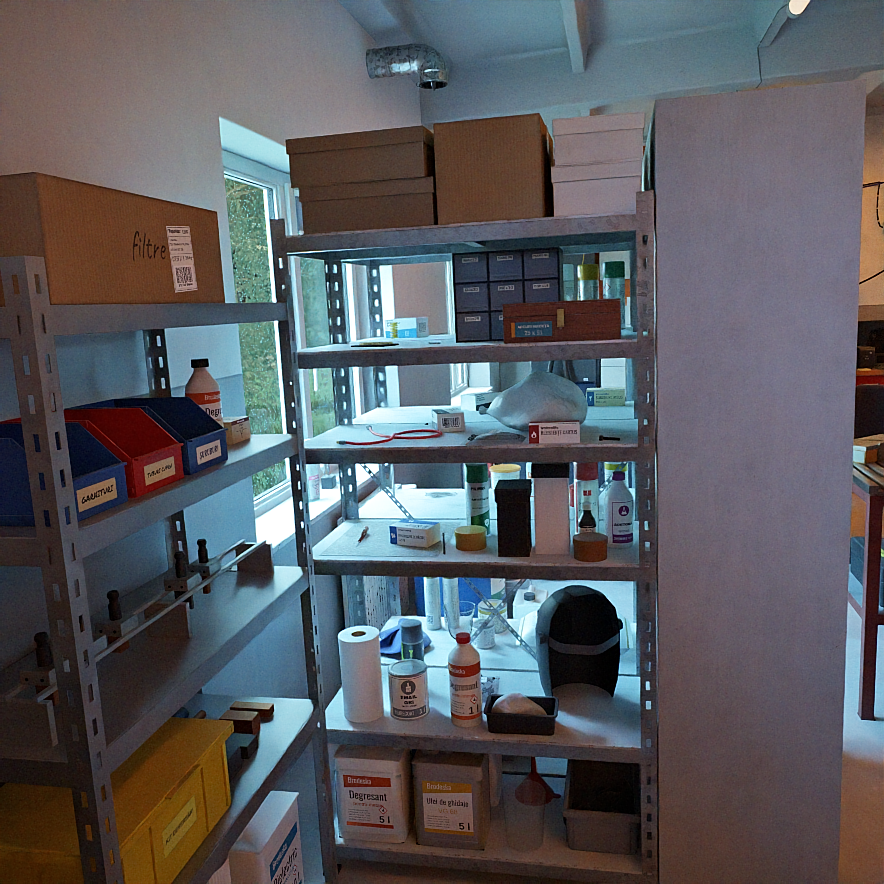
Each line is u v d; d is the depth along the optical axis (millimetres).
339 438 2183
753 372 1818
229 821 1537
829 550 1852
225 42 2383
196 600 1749
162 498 1308
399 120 4325
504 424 2124
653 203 1785
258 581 1854
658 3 4003
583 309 1876
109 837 1156
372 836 2235
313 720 1939
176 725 1566
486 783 2212
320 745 2189
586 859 2126
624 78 4548
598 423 2221
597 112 6227
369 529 2355
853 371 1777
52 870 1229
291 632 2805
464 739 2105
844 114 1695
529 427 1948
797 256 1759
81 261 1136
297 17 2934
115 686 1355
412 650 2337
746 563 1894
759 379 1819
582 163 1828
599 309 1868
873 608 2859
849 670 3316
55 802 1333
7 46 1522
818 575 1866
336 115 3336
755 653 1926
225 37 2383
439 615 2809
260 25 2623
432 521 2415
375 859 2220
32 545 1079
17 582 1528
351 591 2528
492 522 2371
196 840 1453
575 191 1846
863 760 2683
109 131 1827
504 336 1926
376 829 2228
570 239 2212
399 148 1895
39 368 1028
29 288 1012
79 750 1117
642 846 2053
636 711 2191
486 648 2630
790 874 2003
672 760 2013
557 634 2357
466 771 2143
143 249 1287
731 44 4412
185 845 1416
